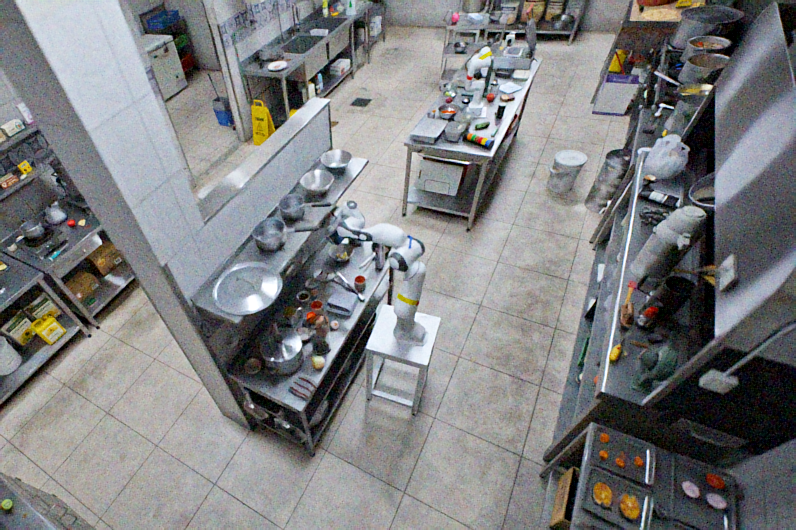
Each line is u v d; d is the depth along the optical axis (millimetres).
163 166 1569
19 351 3723
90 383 3627
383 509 2649
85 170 1469
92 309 3939
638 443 1941
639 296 2291
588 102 5405
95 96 1257
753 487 1740
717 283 1664
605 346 2173
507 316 3456
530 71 4267
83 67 1199
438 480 2714
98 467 3112
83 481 3058
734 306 1485
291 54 5574
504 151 4598
